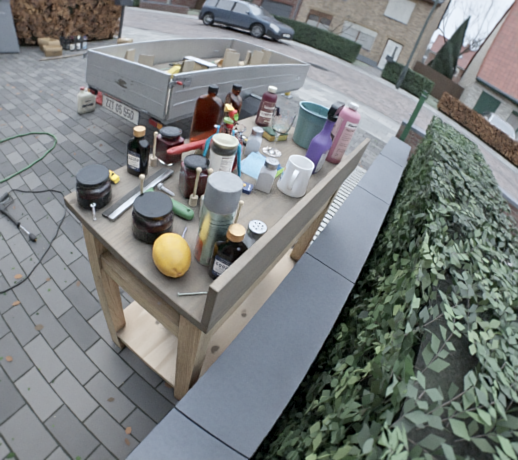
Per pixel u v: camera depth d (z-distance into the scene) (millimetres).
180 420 636
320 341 924
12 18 3318
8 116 2180
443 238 717
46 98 2620
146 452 545
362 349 725
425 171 1474
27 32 3905
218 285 455
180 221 698
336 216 1446
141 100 1760
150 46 2347
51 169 1820
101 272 785
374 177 1912
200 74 1732
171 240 555
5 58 3342
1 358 904
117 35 5521
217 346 1140
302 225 804
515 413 472
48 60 3656
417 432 408
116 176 724
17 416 797
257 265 586
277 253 713
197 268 616
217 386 734
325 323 980
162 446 570
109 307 915
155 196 618
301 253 1555
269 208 826
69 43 4262
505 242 1069
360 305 1049
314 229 1438
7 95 2486
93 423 884
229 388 739
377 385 462
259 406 722
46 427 807
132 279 725
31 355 967
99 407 941
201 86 1825
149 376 1121
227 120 797
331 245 1279
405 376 412
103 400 970
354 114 1005
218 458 587
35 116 2290
